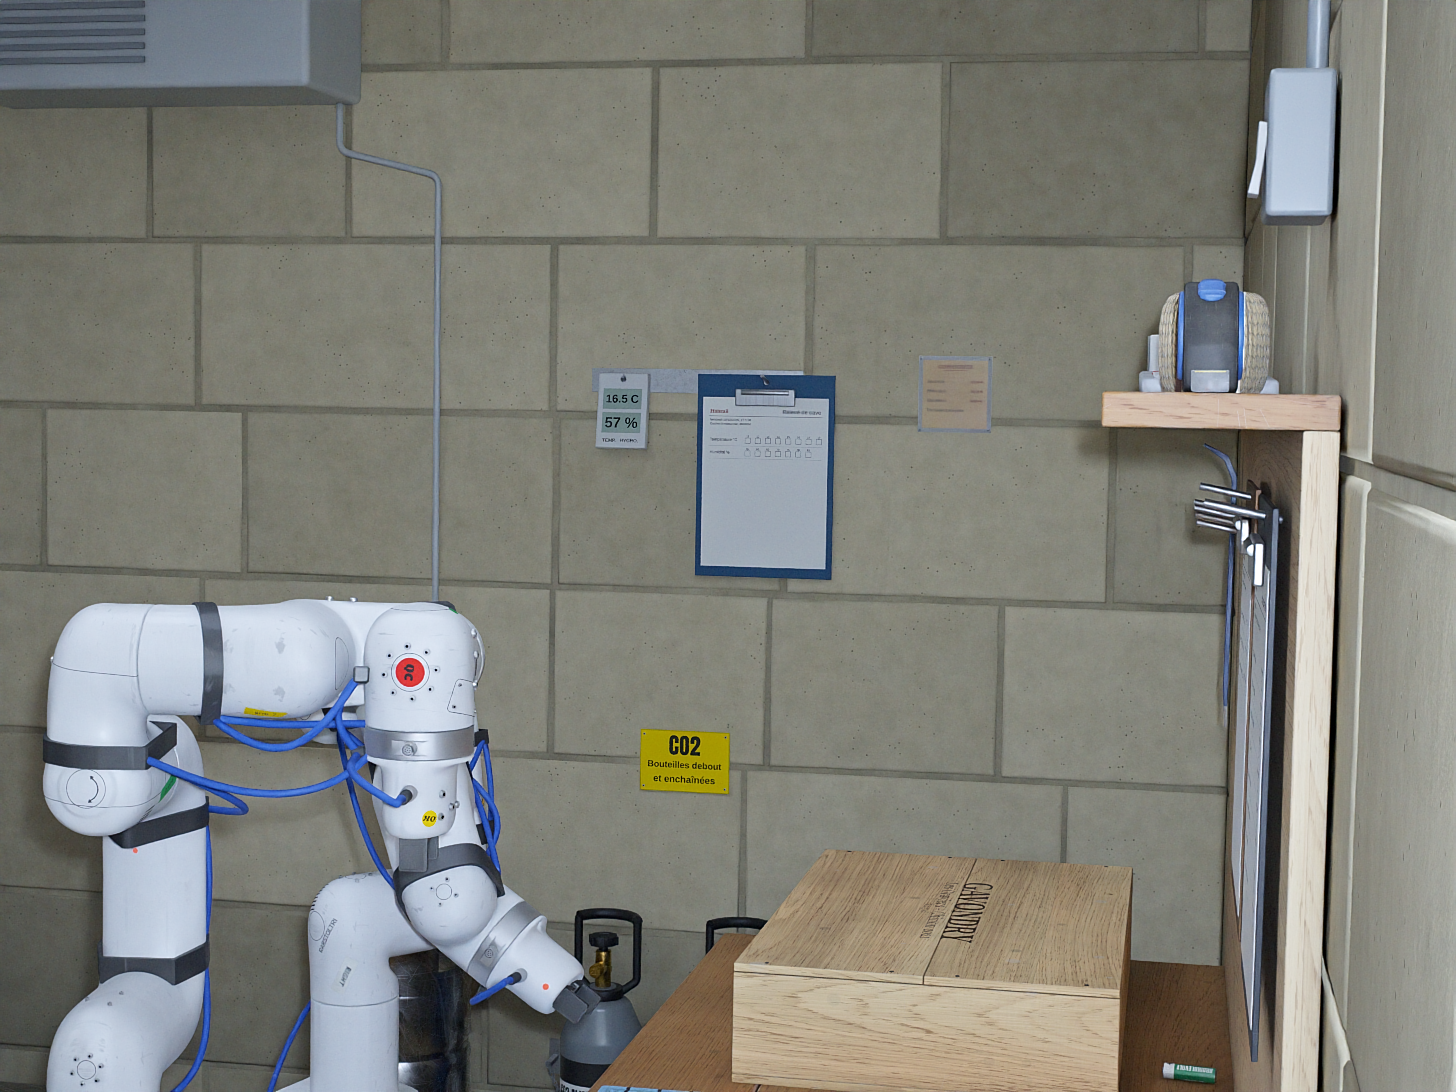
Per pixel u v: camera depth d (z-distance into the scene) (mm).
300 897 3811
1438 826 739
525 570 3691
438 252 3666
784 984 1994
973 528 3531
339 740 1935
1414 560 843
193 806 1658
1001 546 3523
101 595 3855
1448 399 749
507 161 3653
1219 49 3406
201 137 3761
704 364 3605
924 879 2364
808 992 1990
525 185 3649
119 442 3828
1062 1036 1945
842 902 2250
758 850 3637
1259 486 1819
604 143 3616
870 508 3564
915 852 3584
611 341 3635
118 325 3814
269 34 3468
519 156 3648
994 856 3558
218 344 3780
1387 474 1002
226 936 3845
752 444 3580
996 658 3538
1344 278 1253
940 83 3498
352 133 3707
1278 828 1333
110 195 3802
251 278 3760
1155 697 3489
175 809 1645
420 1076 3468
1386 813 921
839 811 3605
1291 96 1325
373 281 3714
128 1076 1541
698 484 3603
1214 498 3450
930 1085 1972
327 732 1950
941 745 3564
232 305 3770
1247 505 1759
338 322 3732
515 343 3669
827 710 3599
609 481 3651
